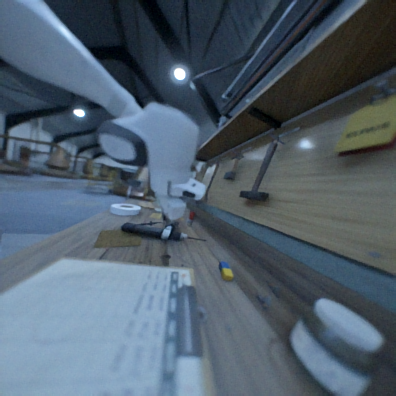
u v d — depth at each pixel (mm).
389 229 205
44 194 3143
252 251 431
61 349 125
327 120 335
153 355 134
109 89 215
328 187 293
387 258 199
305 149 368
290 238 356
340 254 260
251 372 139
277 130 489
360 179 250
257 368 143
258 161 540
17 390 99
